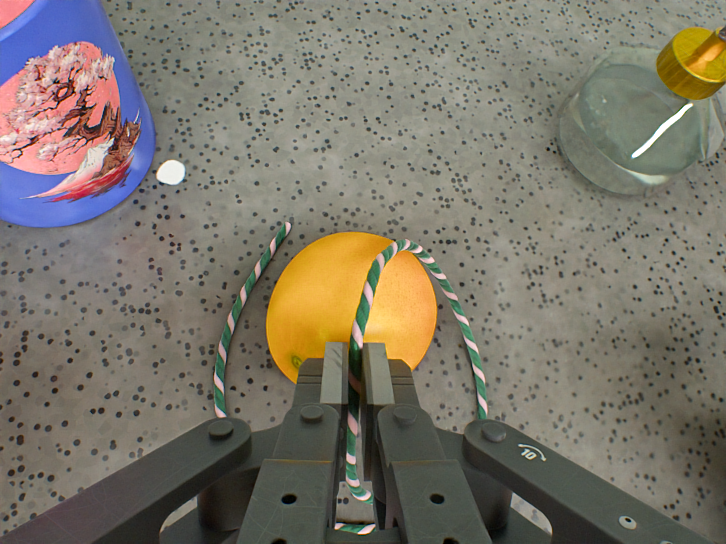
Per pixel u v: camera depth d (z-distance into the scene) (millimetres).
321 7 289
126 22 268
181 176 243
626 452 229
